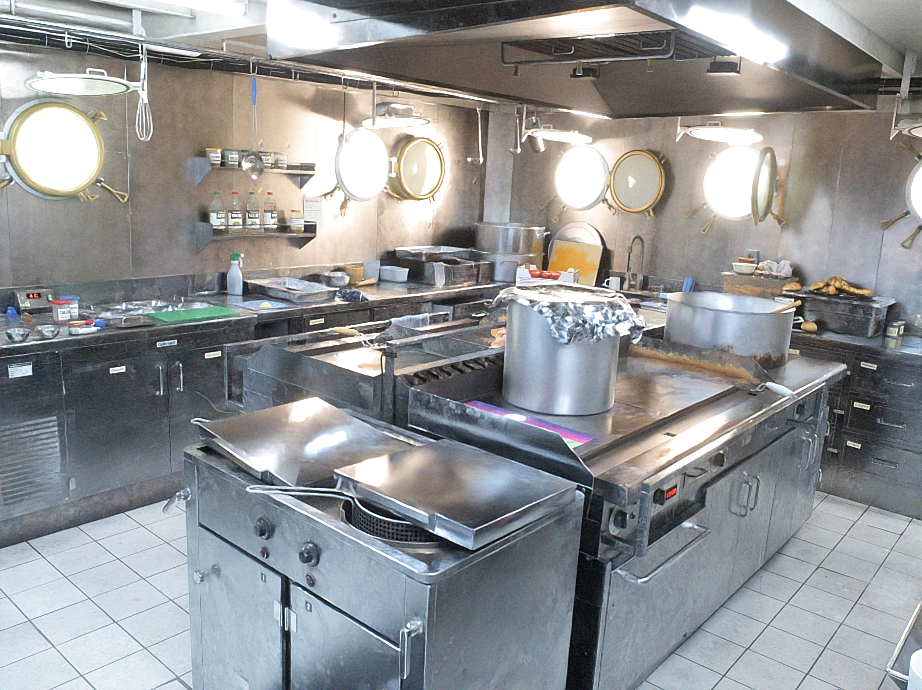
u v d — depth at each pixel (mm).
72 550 3247
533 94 3301
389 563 1568
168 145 4110
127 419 3508
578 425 2417
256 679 1993
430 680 1573
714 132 4637
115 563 3167
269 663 1939
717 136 4753
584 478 2025
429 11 1899
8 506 3165
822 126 4608
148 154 4034
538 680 1930
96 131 3748
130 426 3525
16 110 3503
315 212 4940
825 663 2755
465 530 1577
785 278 4871
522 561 1765
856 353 4099
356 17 2061
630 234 5545
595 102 3645
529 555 1784
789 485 3289
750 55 2077
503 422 2182
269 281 4721
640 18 2023
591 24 2121
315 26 2180
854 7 3152
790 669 2711
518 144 5548
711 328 3295
